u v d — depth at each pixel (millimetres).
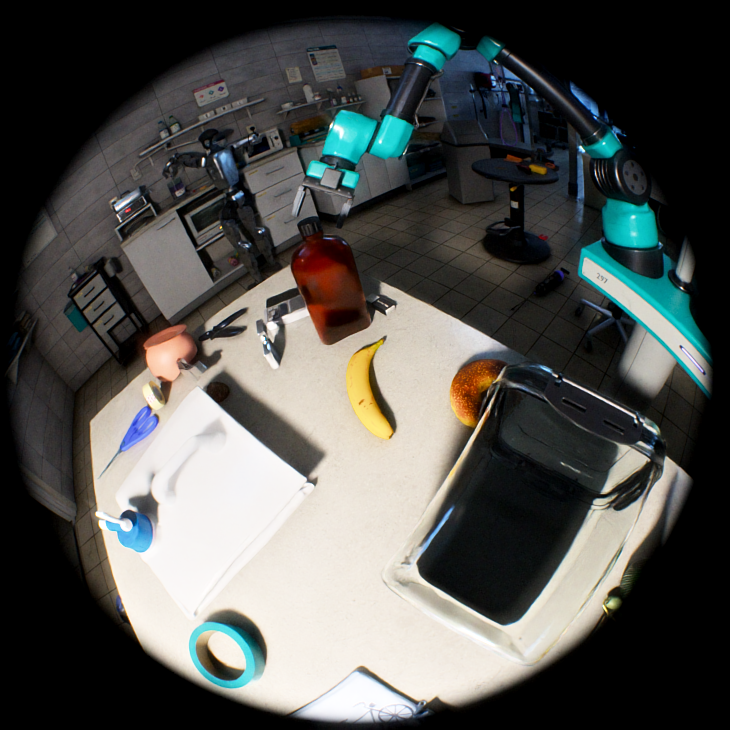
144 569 329
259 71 1864
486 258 1993
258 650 239
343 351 535
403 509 344
